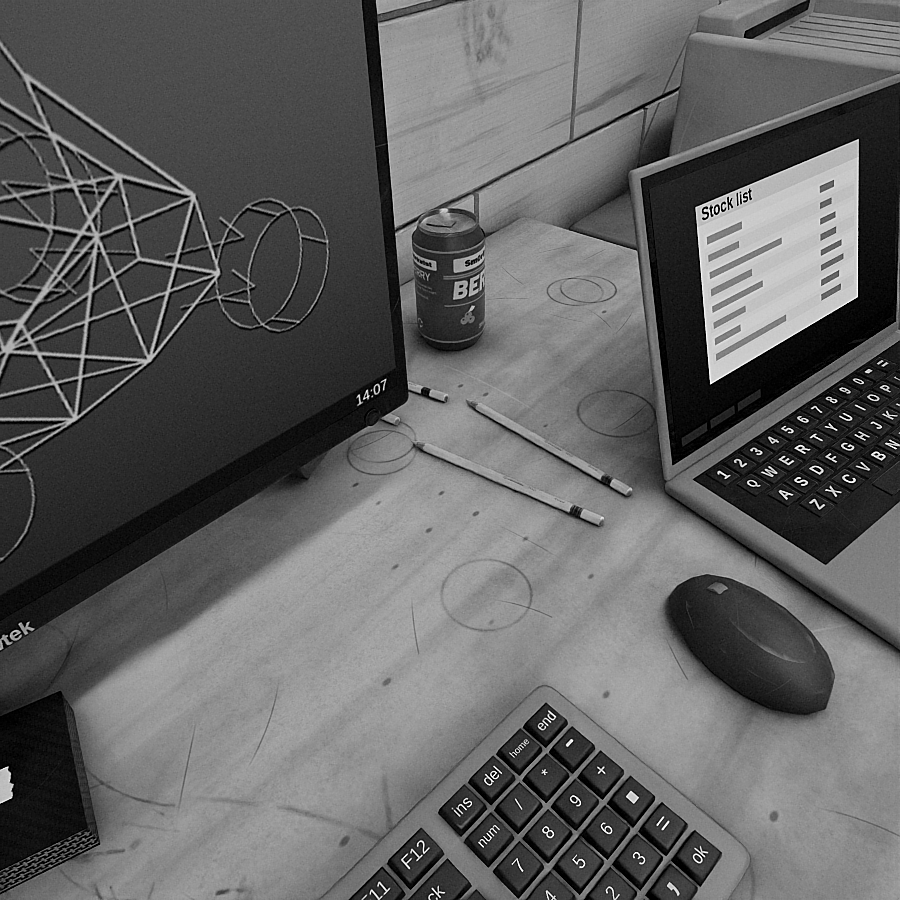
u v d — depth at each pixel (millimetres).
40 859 379
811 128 568
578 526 560
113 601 519
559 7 875
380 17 694
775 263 581
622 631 488
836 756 421
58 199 285
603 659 473
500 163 908
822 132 577
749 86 935
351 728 442
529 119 917
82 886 381
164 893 377
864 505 545
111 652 487
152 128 298
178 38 290
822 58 872
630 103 1084
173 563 544
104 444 344
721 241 538
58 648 491
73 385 321
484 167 887
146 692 464
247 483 421
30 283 290
